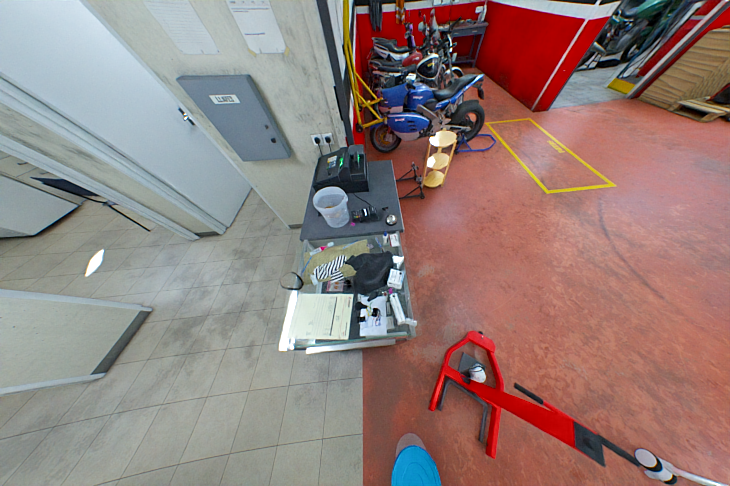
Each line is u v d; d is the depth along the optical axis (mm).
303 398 1404
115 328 1630
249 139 1336
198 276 2037
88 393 1515
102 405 1467
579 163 2885
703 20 3263
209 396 1444
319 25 906
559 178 2712
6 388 1269
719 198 2349
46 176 2562
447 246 2126
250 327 1710
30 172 2480
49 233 2470
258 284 1952
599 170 2766
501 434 1261
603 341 1544
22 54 1254
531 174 2793
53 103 1305
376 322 816
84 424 1419
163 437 1342
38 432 1423
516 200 2499
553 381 1407
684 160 2775
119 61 1608
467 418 1307
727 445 1257
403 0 4934
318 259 1010
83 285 2039
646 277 1835
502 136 3456
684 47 3410
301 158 1567
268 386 1456
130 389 1506
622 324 1611
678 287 1775
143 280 2039
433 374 1452
